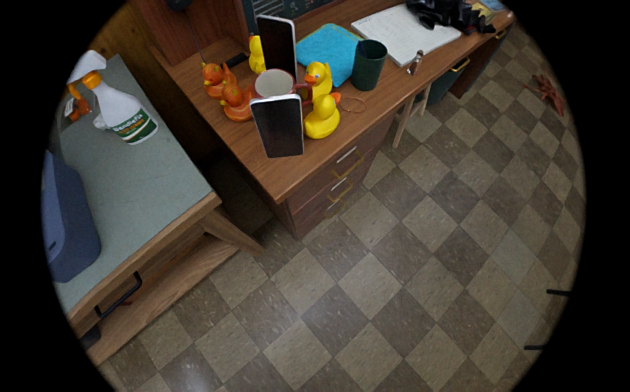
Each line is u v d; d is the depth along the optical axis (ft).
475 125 4.731
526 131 4.725
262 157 1.634
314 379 3.231
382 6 2.250
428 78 1.902
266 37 1.489
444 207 4.117
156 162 1.583
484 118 4.802
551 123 4.847
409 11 2.182
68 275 1.213
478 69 4.183
